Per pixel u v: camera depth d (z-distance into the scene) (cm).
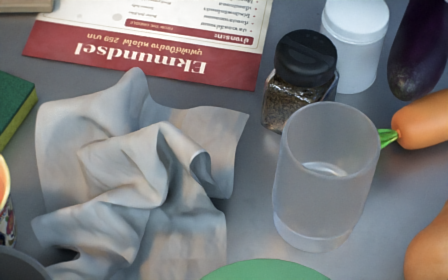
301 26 88.4
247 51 86.1
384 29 78.9
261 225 75.4
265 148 79.9
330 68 74.2
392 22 89.3
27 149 78.7
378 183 78.3
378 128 81.7
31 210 75.2
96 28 87.0
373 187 78.0
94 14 88.1
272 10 89.5
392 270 73.4
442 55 75.7
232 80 83.9
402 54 75.1
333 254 74.1
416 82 73.3
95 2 89.0
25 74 83.5
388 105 83.2
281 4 90.0
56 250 73.1
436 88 84.7
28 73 83.6
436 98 78.6
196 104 82.4
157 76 84.0
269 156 79.4
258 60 85.5
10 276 59.8
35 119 80.6
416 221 76.2
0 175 68.7
